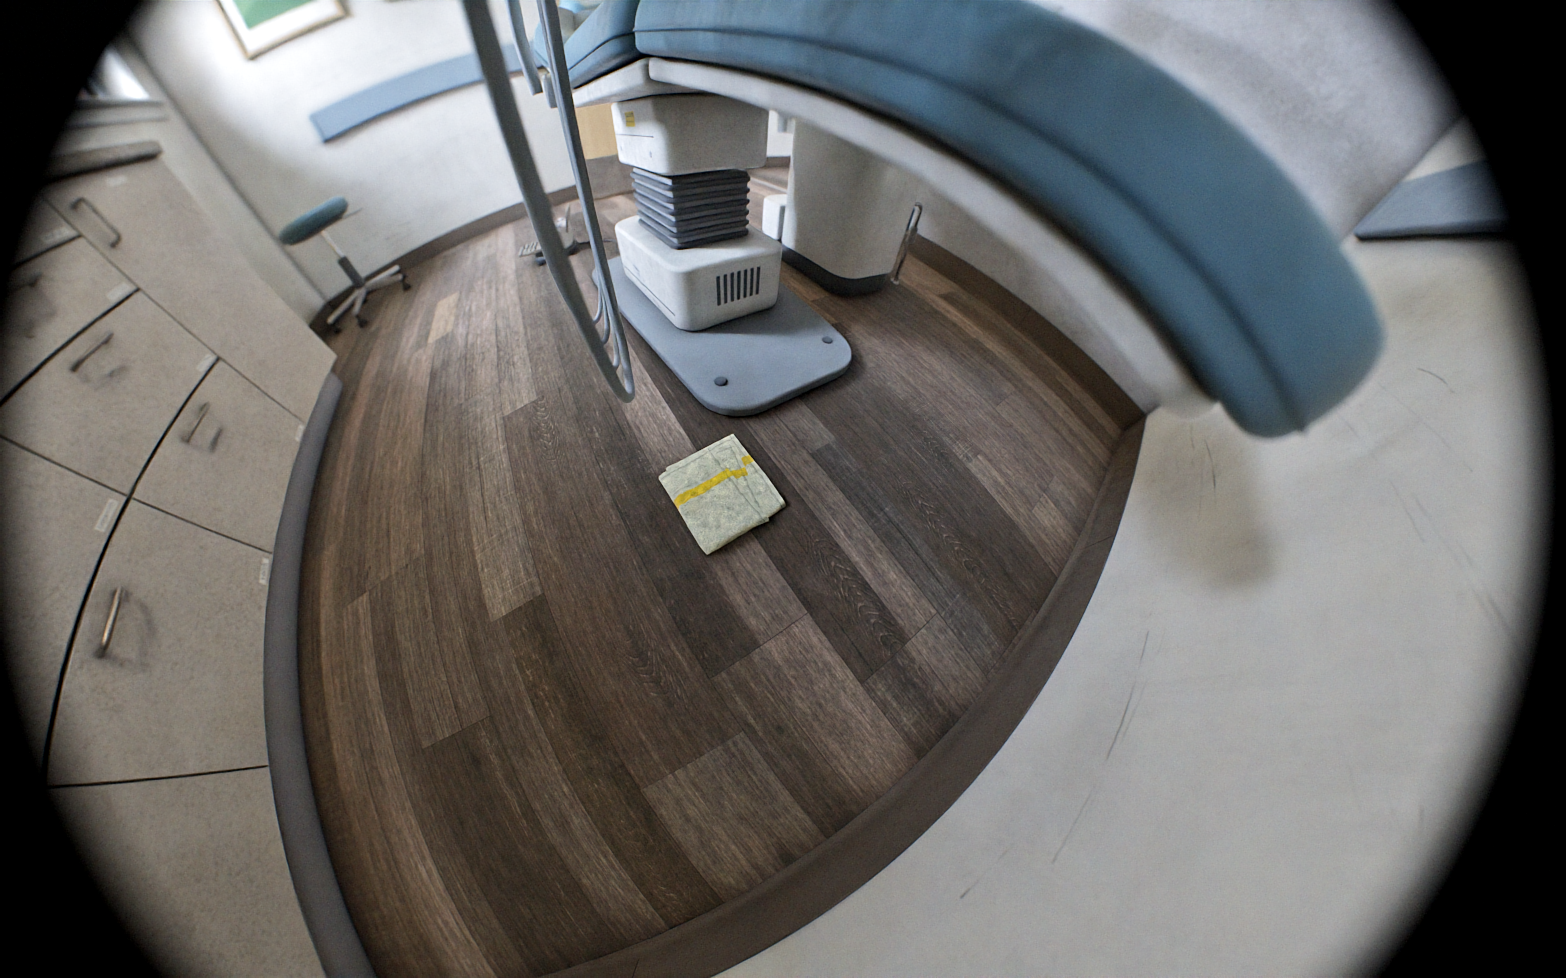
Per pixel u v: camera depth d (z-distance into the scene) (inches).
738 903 9.34
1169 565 10.53
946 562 20.38
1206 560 8.21
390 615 14.34
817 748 14.45
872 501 22.33
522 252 36.64
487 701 13.38
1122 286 3.24
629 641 16.61
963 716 15.21
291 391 14.96
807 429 25.02
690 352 26.91
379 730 10.34
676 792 12.67
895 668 16.85
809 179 27.56
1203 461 12.38
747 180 21.73
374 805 7.65
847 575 19.61
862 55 3.02
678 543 19.83
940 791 11.09
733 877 10.33
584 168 10.01
